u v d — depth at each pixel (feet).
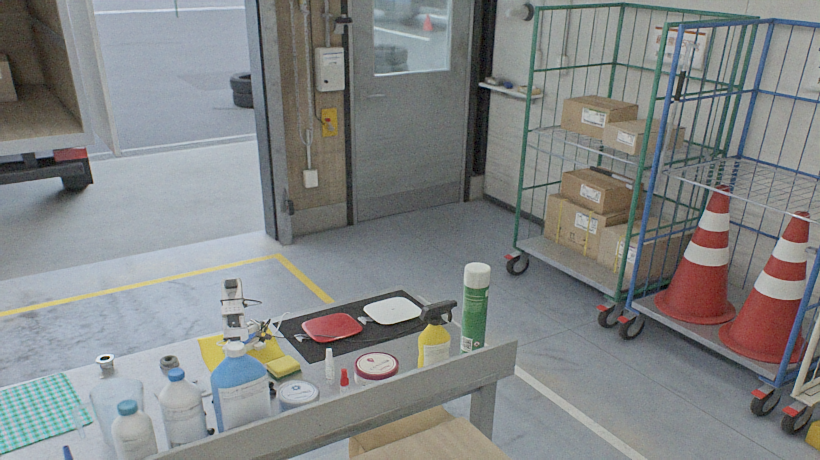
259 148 14.512
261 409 5.242
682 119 12.178
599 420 9.605
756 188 11.329
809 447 9.148
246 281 13.298
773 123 10.824
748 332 9.835
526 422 9.545
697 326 10.537
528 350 11.206
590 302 12.704
